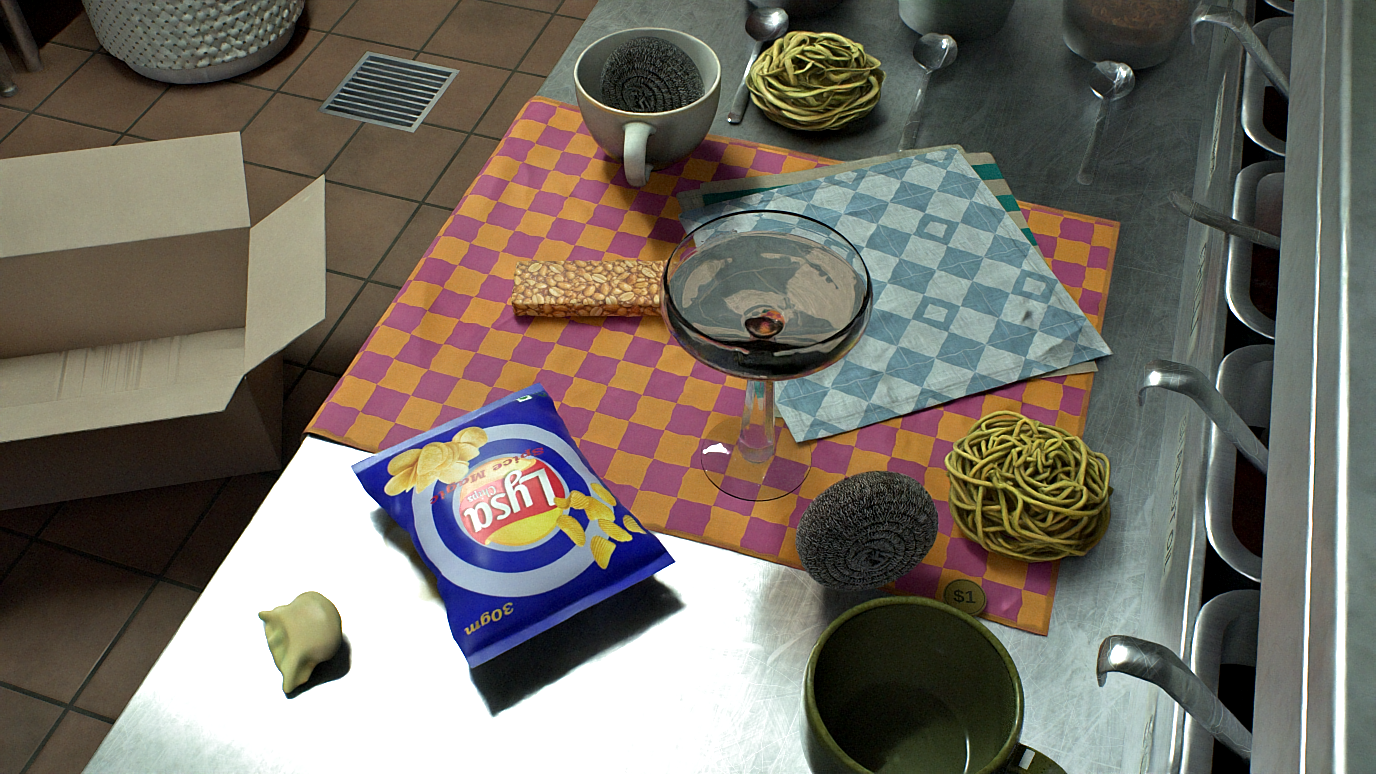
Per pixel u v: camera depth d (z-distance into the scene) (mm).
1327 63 273
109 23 2360
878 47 1077
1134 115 1018
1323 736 169
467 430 765
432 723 686
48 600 1732
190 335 2039
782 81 1010
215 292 1987
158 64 2397
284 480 790
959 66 1060
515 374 844
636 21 1103
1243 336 750
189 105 2424
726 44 1081
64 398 1956
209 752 676
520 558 703
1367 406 201
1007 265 903
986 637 643
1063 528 745
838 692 684
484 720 687
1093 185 964
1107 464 770
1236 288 742
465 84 2463
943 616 659
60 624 1708
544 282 877
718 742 679
